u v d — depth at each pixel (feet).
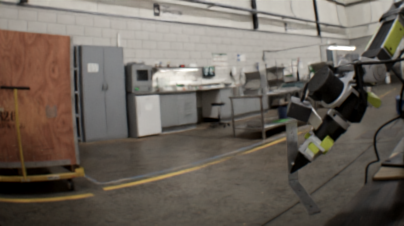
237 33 31.826
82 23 20.900
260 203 7.327
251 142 16.054
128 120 20.347
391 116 16.725
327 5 48.805
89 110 18.401
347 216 1.541
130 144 17.312
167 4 26.418
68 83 9.299
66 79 9.281
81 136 17.700
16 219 5.175
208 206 7.465
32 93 8.383
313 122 2.042
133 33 23.586
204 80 27.260
